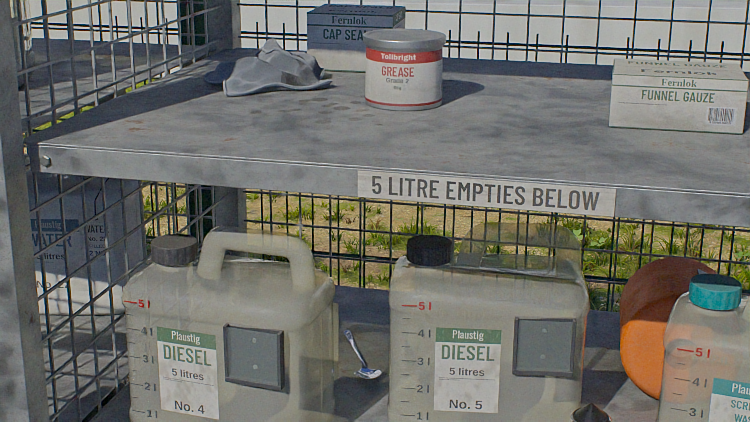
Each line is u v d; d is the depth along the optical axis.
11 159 1.081
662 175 1.002
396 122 1.199
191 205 2.047
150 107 1.263
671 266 1.430
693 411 1.130
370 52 1.255
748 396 1.104
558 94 1.349
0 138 1.061
